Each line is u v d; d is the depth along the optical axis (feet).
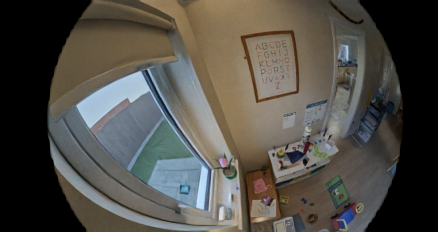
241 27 1.771
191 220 1.037
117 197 0.364
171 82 1.607
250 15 1.569
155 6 0.522
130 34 0.453
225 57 2.218
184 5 1.344
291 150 3.634
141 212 0.496
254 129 3.493
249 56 2.123
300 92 2.653
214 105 2.262
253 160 4.619
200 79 1.712
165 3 0.692
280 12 1.408
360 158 2.397
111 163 0.465
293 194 3.528
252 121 3.299
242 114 3.149
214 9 1.493
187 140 1.937
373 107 1.918
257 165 4.921
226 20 1.674
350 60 7.141
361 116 3.061
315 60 2.009
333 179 2.850
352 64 6.655
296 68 2.187
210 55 2.184
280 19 1.530
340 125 4.932
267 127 3.446
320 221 1.751
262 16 1.554
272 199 2.884
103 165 0.382
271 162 3.590
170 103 1.576
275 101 2.873
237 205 1.899
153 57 0.799
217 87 2.667
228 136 2.970
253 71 2.341
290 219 1.874
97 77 0.247
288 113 3.106
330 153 2.641
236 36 1.910
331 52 1.714
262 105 2.961
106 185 0.324
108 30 0.226
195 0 1.290
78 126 0.223
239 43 2.010
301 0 1.003
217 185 2.429
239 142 3.863
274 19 1.559
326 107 2.897
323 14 1.037
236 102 2.919
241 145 3.964
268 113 3.118
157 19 0.657
